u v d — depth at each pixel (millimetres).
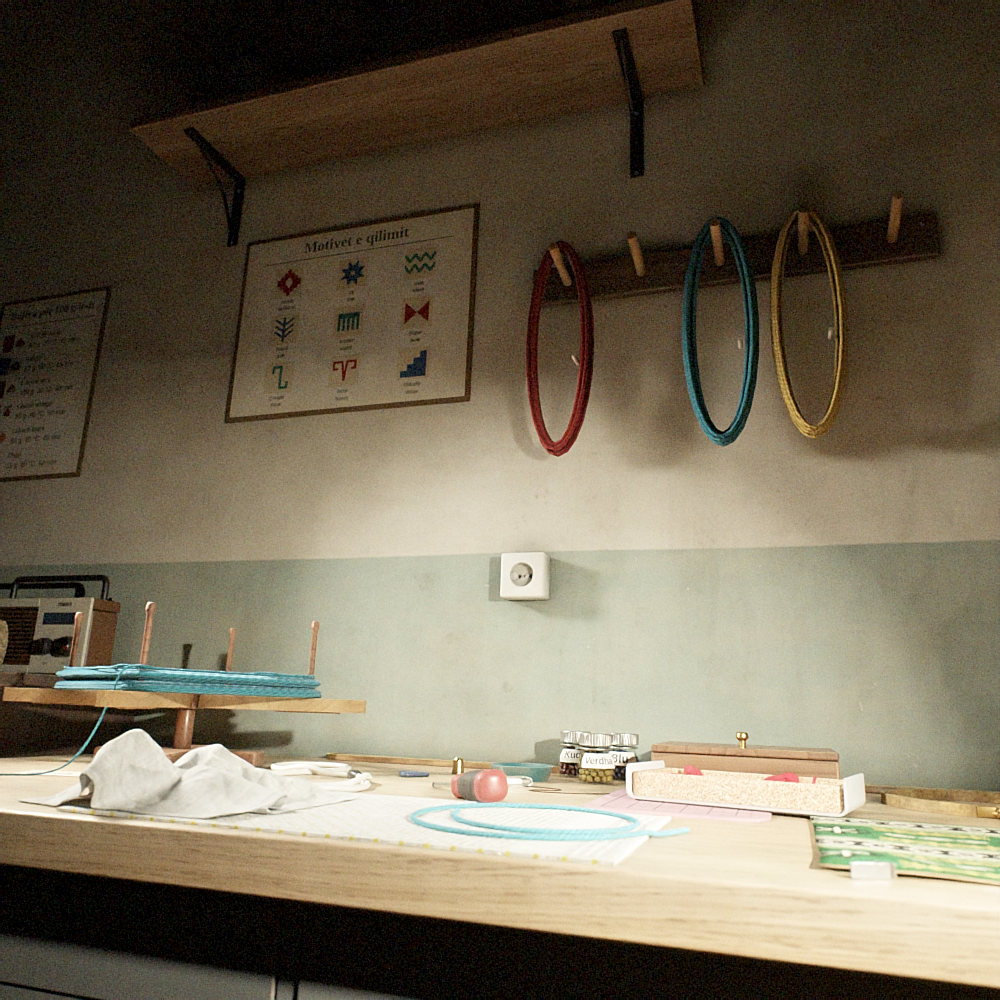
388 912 531
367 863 542
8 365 1857
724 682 1210
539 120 1560
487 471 1417
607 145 1499
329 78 1487
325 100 1529
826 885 468
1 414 1826
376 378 1531
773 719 1177
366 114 1562
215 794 670
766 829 695
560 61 1418
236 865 572
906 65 1351
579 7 1369
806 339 1293
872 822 738
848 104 1367
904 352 1241
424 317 1530
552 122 1550
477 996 537
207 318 1706
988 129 1283
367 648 1407
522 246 1504
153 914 625
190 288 1742
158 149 1683
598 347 1406
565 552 1338
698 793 837
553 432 1395
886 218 1300
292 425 1570
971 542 1151
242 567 1529
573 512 1350
